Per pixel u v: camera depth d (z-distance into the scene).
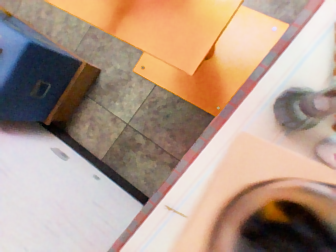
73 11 0.487
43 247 0.699
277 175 0.086
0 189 0.804
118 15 0.458
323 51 0.368
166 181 0.446
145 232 0.457
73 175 1.122
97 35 1.404
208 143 0.422
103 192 1.134
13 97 0.999
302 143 0.378
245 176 0.088
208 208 0.086
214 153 0.418
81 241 0.797
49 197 0.901
